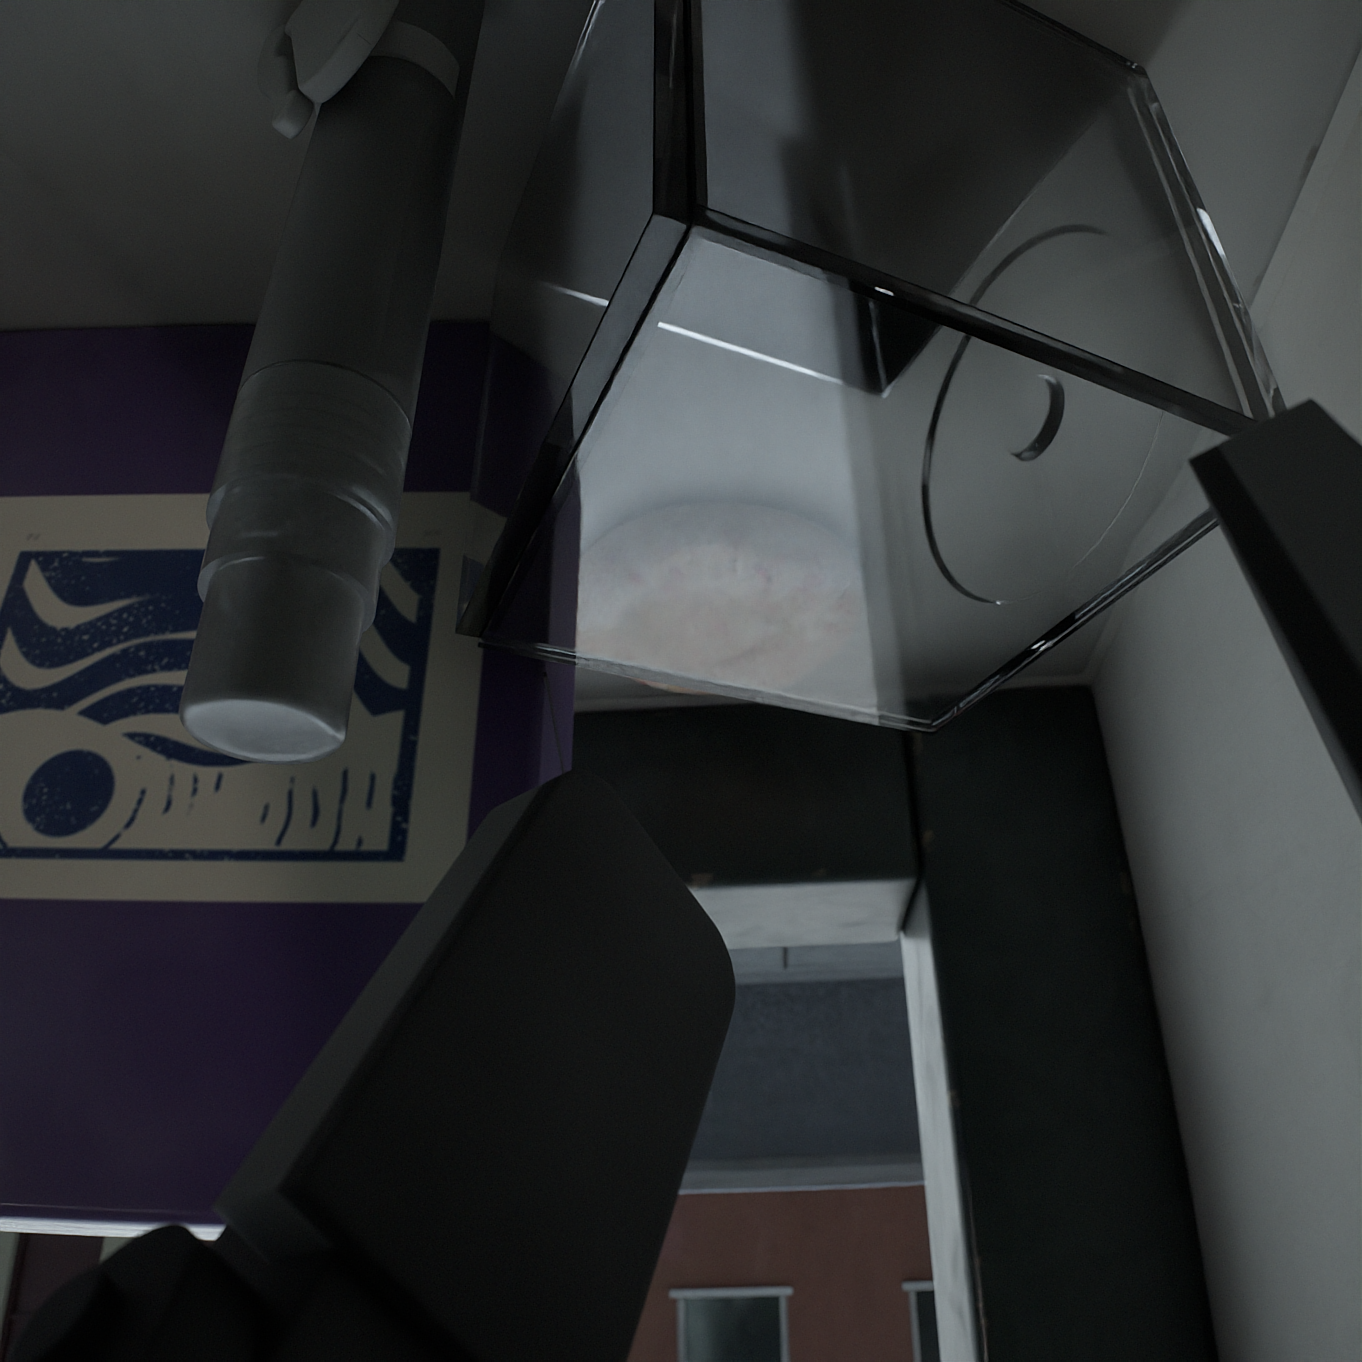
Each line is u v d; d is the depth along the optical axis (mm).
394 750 155
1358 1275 179
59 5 143
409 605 167
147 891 144
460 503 177
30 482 177
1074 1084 271
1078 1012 279
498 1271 52
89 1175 126
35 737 154
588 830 74
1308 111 162
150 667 160
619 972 70
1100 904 293
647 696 328
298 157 167
